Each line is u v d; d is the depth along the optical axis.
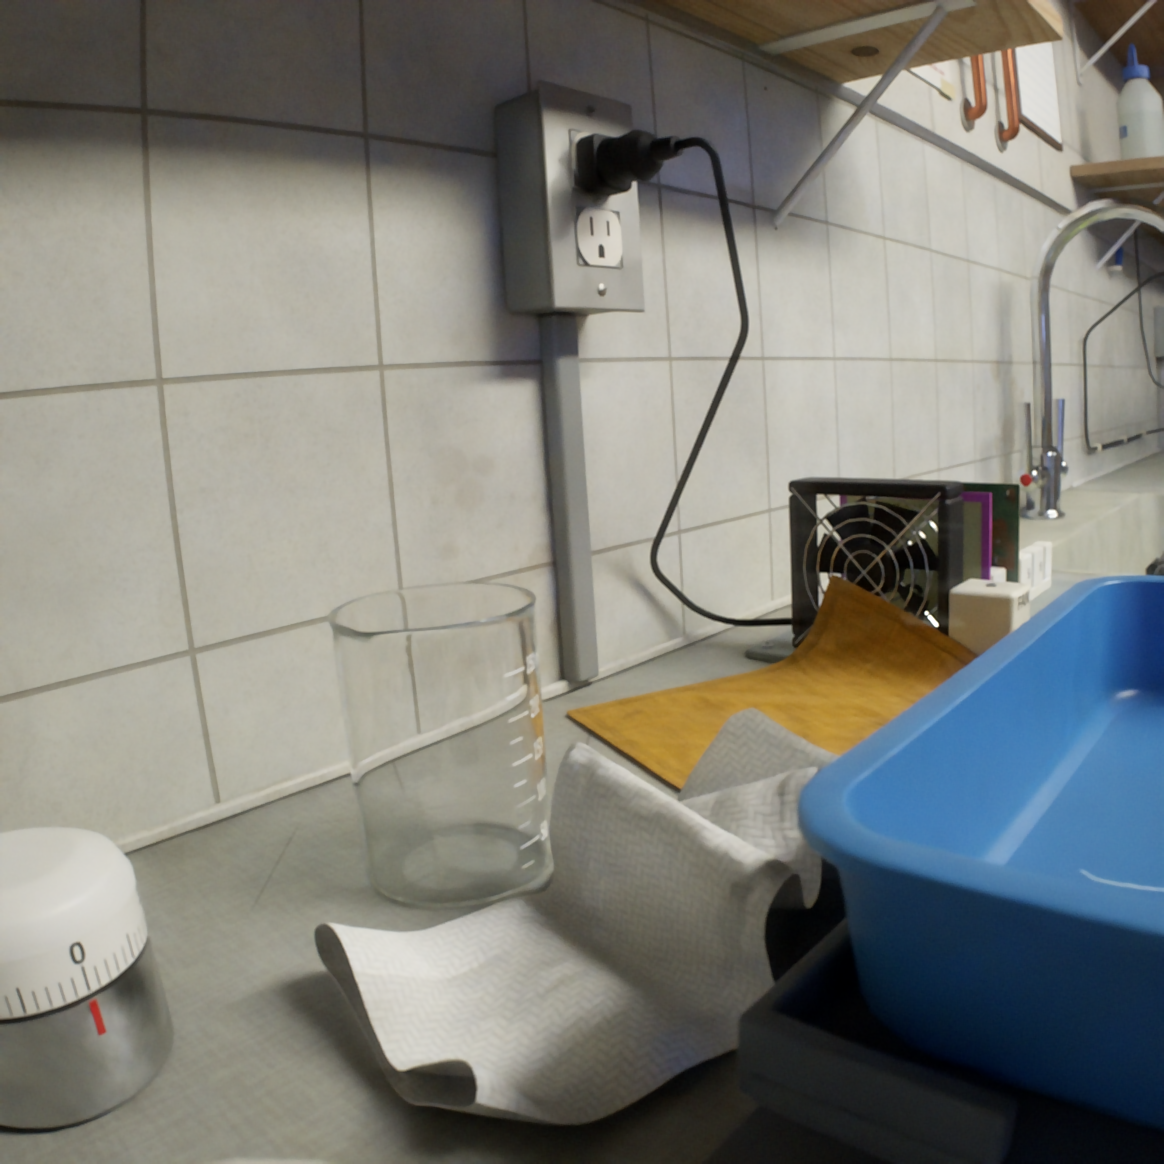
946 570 0.483
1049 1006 0.134
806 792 0.171
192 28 0.334
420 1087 0.210
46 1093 0.187
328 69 0.384
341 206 0.398
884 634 0.510
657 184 0.556
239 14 0.348
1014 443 1.086
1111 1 1.299
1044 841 0.227
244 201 0.363
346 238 0.402
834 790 0.171
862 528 0.529
